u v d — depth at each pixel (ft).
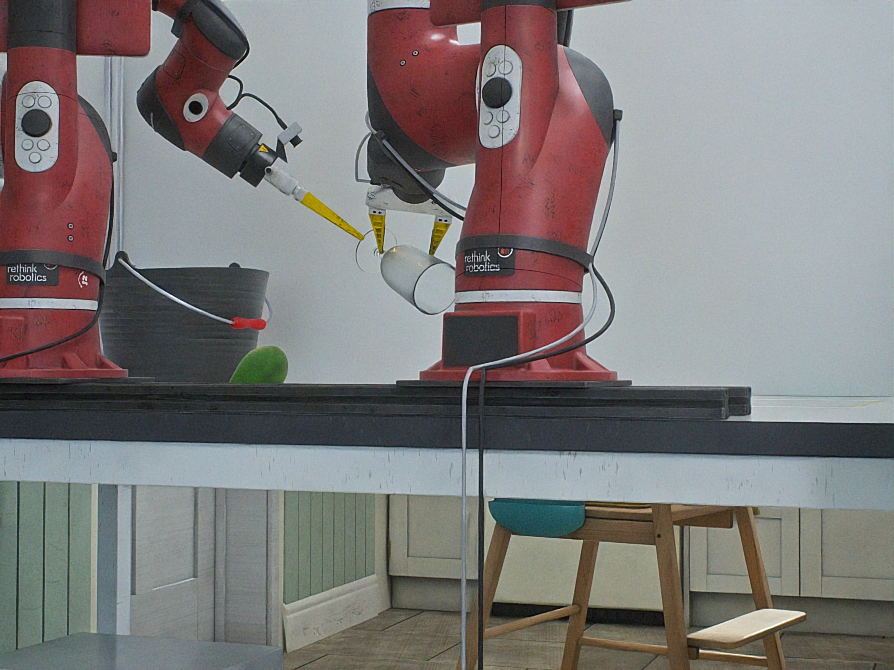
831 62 8.751
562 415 4.885
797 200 8.800
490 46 5.161
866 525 15.231
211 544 14.134
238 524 14.158
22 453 5.600
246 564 14.121
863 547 15.236
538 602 16.132
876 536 15.197
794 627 15.597
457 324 5.082
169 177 10.275
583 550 11.489
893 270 8.603
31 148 5.778
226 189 10.119
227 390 5.314
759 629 9.838
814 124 8.777
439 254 9.574
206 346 8.811
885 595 15.130
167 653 7.359
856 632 15.393
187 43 6.800
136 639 7.734
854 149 8.694
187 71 6.834
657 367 9.066
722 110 8.966
